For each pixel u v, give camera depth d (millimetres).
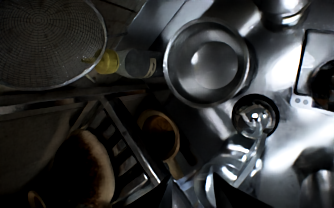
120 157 559
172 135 797
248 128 314
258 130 307
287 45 302
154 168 418
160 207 96
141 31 383
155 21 384
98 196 455
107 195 462
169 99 441
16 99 309
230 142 378
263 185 353
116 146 458
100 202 463
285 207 334
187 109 420
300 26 287
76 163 439
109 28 349
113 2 305
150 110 756
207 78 382
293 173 321
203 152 413
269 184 347
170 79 358
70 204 782
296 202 323
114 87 509
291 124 315
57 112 468
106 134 472
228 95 301
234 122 334
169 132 805
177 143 711
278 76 317
